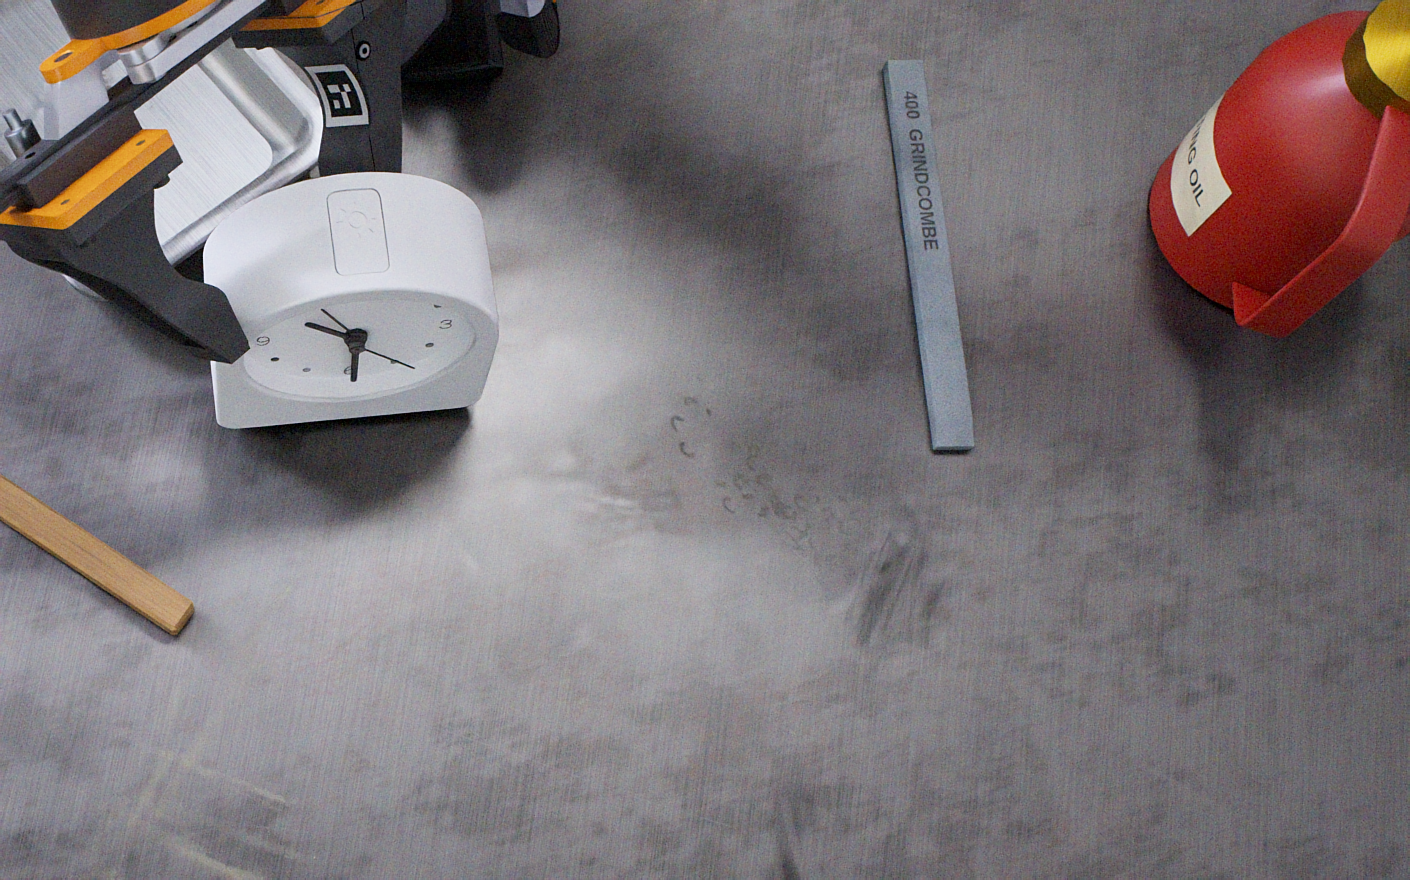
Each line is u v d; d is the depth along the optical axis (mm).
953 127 684
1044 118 686
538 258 668
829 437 648
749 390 653
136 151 515
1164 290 666
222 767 613
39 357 655
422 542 636
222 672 622
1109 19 698
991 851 606
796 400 652
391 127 581
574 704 620
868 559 635
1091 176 679
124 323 659
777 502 641
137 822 607
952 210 674
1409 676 624
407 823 608
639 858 605
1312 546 638
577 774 613
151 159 516
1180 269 662
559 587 632
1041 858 606
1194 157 640
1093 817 610
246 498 640
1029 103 688
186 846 605
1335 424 651
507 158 680
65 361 655
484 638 626
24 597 630
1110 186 678
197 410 650
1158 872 605
